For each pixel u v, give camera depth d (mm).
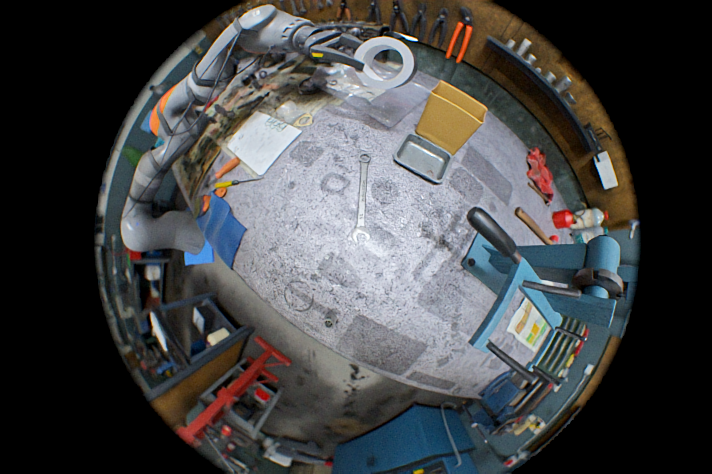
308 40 108
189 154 367
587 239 246
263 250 349
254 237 351
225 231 340
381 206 353
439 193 354
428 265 347
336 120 364
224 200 351
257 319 1222
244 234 351
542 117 195
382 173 356
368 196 354
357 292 345
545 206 354
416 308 343
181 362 339
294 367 1201
